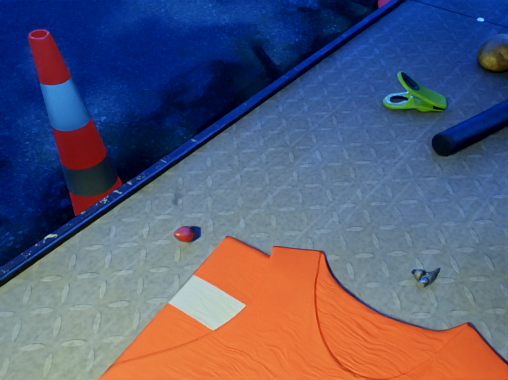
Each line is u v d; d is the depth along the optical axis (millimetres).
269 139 815
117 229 674
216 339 546
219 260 630
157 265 630
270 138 817
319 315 569
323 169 762
